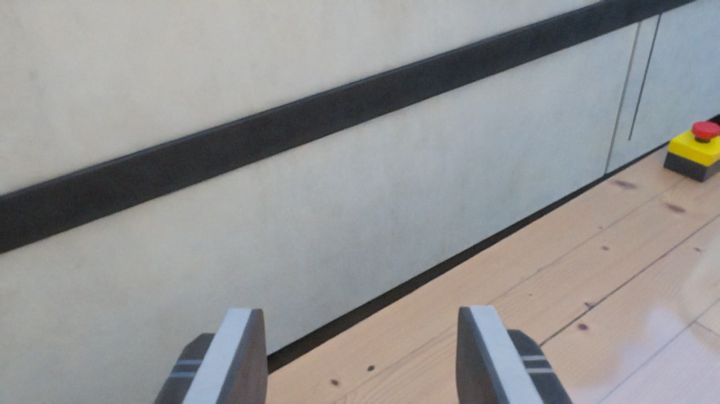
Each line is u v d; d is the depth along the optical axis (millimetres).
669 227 826
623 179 935
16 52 669
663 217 846
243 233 984
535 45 1184
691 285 727
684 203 871
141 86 769
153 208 863
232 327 108
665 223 834
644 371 623
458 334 120
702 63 1674
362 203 1120
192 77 804
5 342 826
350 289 1220
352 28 921
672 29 1491
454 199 1286
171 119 815
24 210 744
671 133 1770
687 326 672
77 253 826
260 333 116
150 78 771
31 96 699
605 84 1427
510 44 1139
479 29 1086
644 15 1365
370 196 1124
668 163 947
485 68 1129
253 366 108
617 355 643
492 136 1261
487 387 93
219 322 1047
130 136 792
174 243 913
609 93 1458
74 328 880
